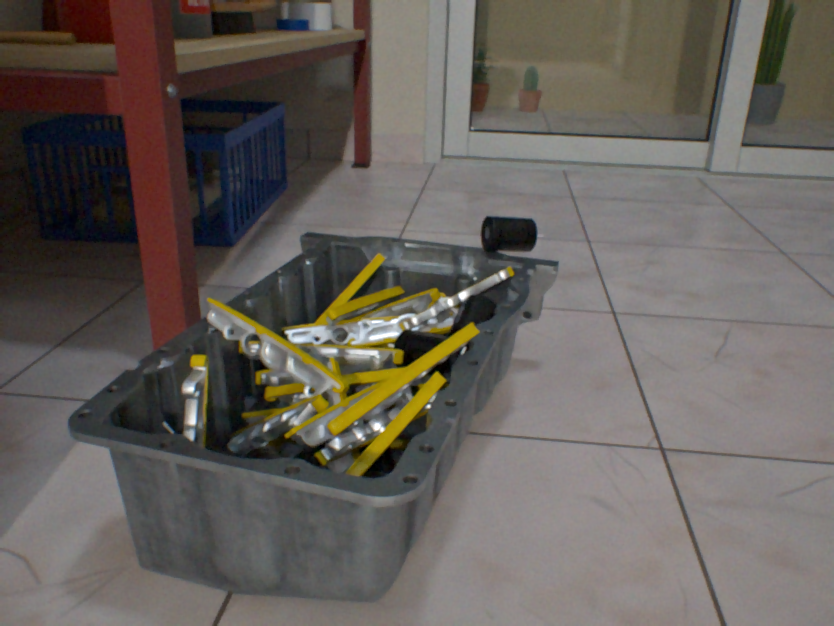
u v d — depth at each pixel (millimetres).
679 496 562
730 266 1085
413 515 437
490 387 605
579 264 1075
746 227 1291
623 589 469
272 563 425
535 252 1123
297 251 1096
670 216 1348
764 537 520
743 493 567
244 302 600
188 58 696
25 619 433
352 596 419
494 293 724
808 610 457
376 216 1292
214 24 1081
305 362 514
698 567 490
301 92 1714
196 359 469
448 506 543
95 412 431
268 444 536
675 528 526
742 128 1642
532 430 644
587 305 925
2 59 681
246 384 617
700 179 1663
